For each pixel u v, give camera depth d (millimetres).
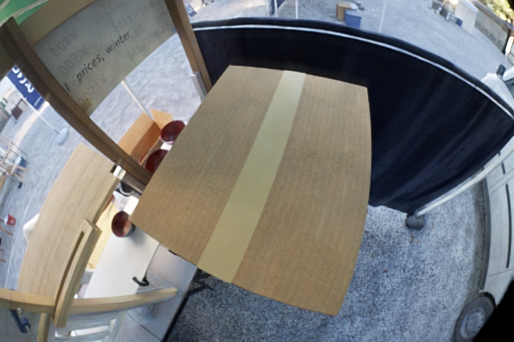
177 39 3910
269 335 820
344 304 824
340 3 3052
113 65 287
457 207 812
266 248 194
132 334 490
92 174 324
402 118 466
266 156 265
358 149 237
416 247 847
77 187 313
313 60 489
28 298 104
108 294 419
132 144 985
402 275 776
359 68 433
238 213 226
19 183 2289
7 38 77
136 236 542
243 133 297
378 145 621
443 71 258
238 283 176
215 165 274
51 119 3552
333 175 226
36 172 2411
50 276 194
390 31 2779
